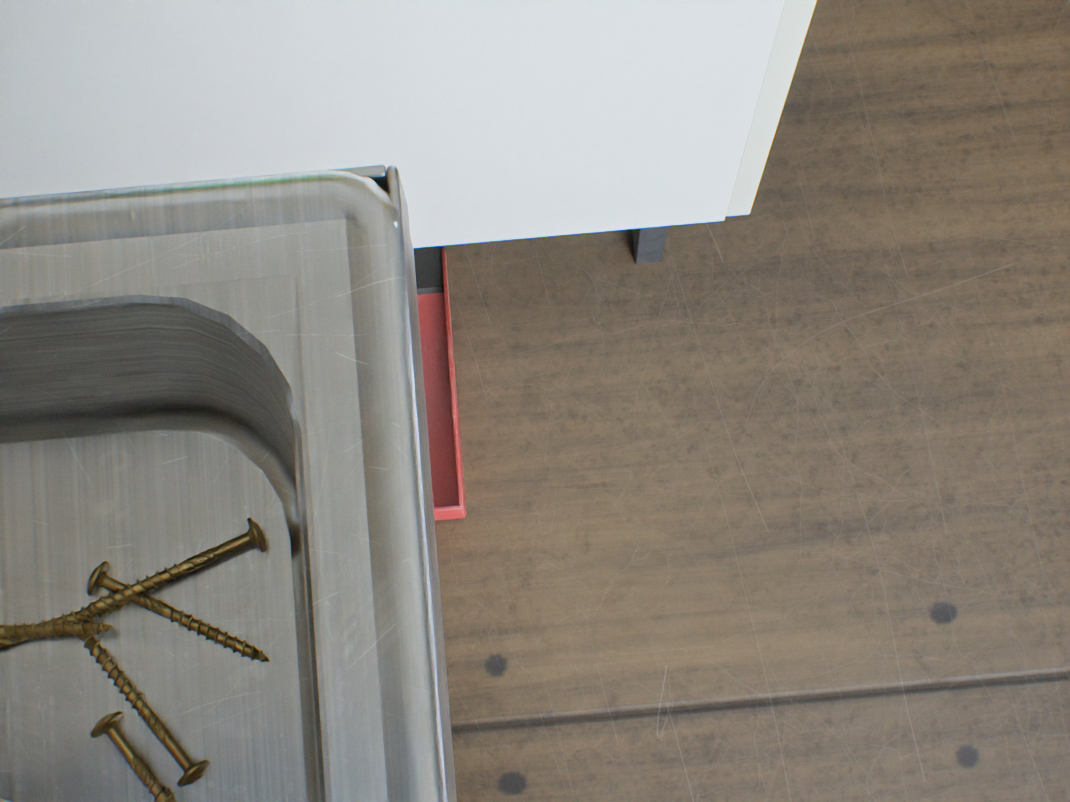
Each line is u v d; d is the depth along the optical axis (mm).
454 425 1471
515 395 1521
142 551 767
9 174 1205
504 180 1301
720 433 1513
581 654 1484
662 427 1515
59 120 1122
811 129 1557
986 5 1574
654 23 1058
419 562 641
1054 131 1554
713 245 1540
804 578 1492
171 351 706
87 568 766
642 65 1117
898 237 1540
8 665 760
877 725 1471
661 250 1504
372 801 628
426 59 1080
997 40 1568
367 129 1182
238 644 755
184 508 770
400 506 644
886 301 1530
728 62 1124
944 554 1494
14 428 774
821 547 1496
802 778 1465
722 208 1409
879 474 1506
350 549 643
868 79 1564
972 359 1521
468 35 1051
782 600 1489
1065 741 1467
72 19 986
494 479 1509
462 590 1494
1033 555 1493
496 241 1543
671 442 1512
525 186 1318
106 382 735
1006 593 1488
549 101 1162
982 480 1504
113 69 1055
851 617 1486
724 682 1478
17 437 775
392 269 659
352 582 641
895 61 1566
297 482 650
